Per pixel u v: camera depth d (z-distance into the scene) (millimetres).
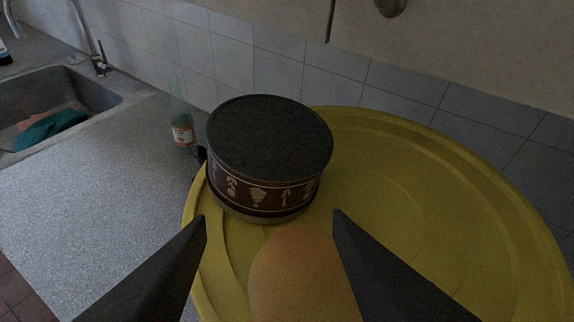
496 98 503
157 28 928
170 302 95
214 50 834
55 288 565
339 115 384
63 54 1285
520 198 281
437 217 275
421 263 240
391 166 324
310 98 731
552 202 541
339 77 653
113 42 1129
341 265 161
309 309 150
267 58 741
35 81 1182
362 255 103
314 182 241
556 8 170
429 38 214
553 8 170
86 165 805
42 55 1268
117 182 766
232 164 215
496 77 204
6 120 1149
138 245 639
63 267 595
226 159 217
